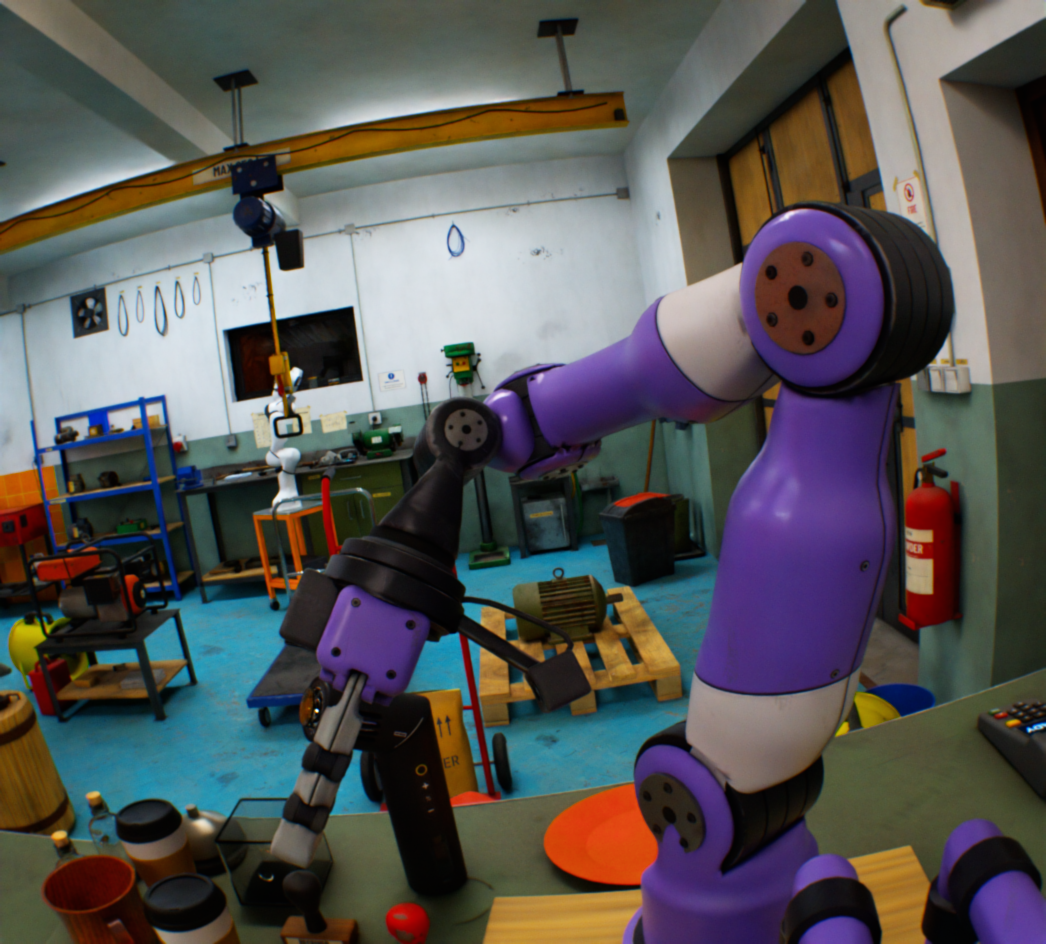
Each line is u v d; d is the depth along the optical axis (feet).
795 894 0.534
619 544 15.264
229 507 19.832
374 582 1.114
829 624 0.860
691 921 1.037
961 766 2.083
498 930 1.703
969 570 6.449
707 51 11.084
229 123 12.344
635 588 15.128
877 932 0.448
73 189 13.360
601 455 20.090
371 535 1.215
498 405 1.288
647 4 9.937
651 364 0.993
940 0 4.618
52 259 18.422
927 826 1.835
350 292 19.287
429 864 1.940
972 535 6.352
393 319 19.427
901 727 2.445
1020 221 5.566
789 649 0.880
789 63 9.522
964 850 0.505
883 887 1.566
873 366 0.736
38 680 10.936
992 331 5.678
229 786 8.652
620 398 1.110
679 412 1.015
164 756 9.542
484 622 12.830
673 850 1.068
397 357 19.552
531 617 1.236
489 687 10.046
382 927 1.819
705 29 10.883
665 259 16.827
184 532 19.781
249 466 19.612
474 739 9.545
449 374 19.665
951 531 6.431
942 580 6.449
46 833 6.869
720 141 13.916
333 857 2.190
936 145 5.753
